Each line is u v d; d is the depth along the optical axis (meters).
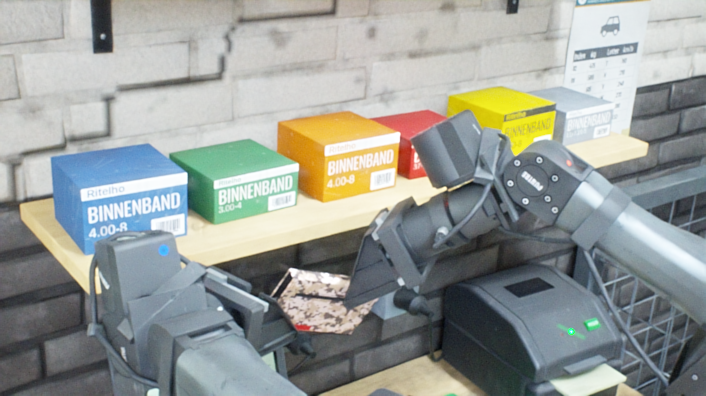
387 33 1.299
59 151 1.064
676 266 0.831
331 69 1.263
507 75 1.483
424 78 1.372
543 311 1.410
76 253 0.938
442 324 1.597
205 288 0.832
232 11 1.138
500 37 1.443
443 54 1.381
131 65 1.079
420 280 0.933
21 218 1.055
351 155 1.100
